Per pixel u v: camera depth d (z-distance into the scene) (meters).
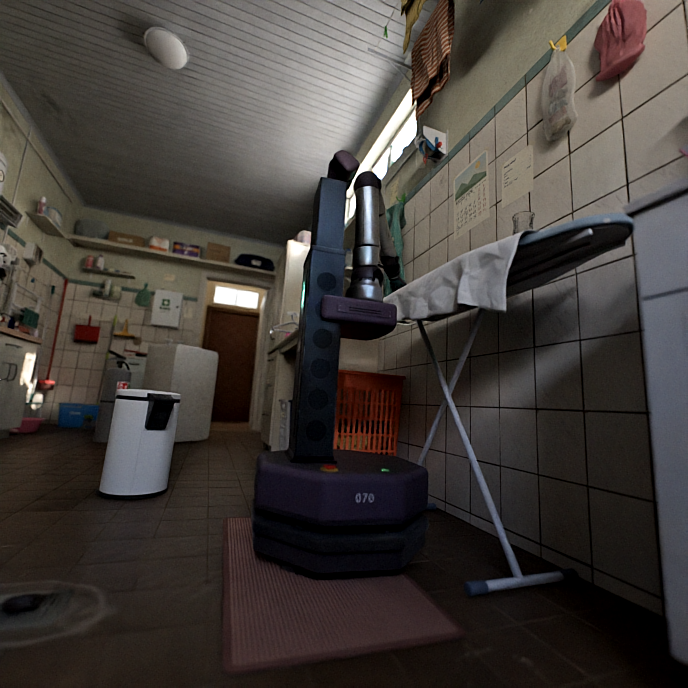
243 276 5.015
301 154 3.317
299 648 0.609
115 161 3.593
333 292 1.102
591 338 1.008
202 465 2.202
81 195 4.267
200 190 4.001
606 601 0.844
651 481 0.833
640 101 0.956
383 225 1.369
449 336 1.624
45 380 3.823
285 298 3.418
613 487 0.907
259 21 2.179
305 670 0.568
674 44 0.895
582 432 0.999
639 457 0.861
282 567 0.891
